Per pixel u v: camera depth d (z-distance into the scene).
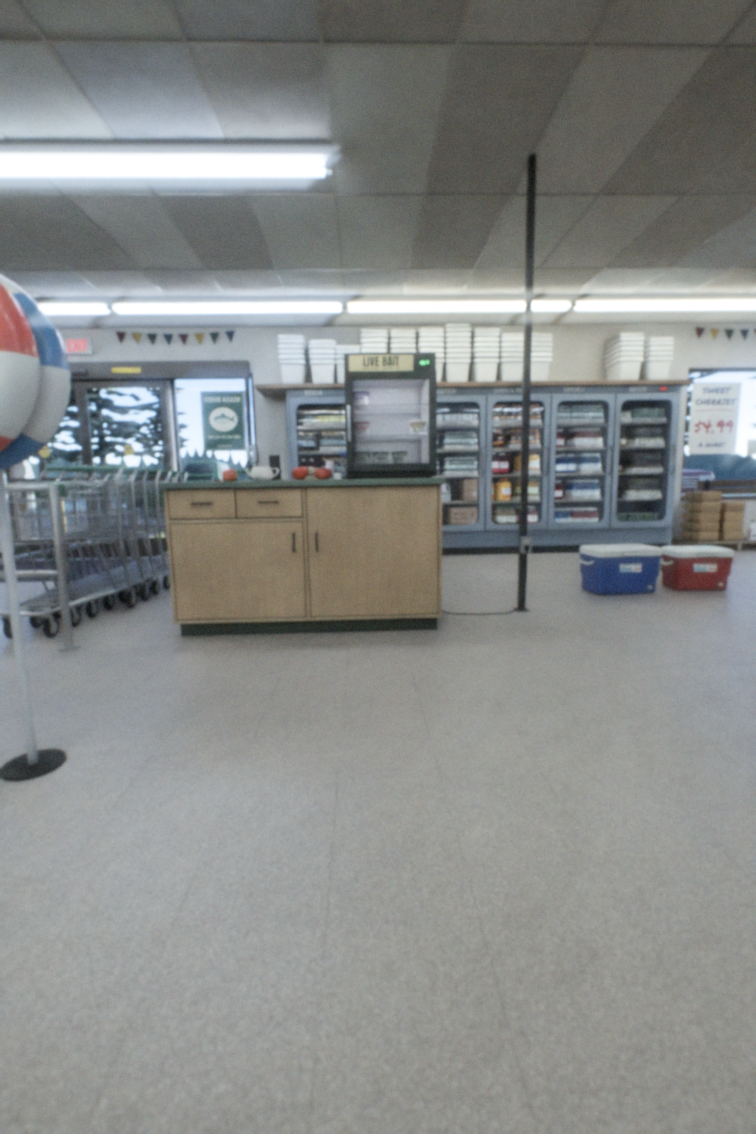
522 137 2.985
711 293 5.511
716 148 3.112
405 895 1.094
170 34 2.273
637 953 0.950
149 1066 0.777
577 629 3.064
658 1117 0.704
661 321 6.450
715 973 0.909
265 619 3.011
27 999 0.883
